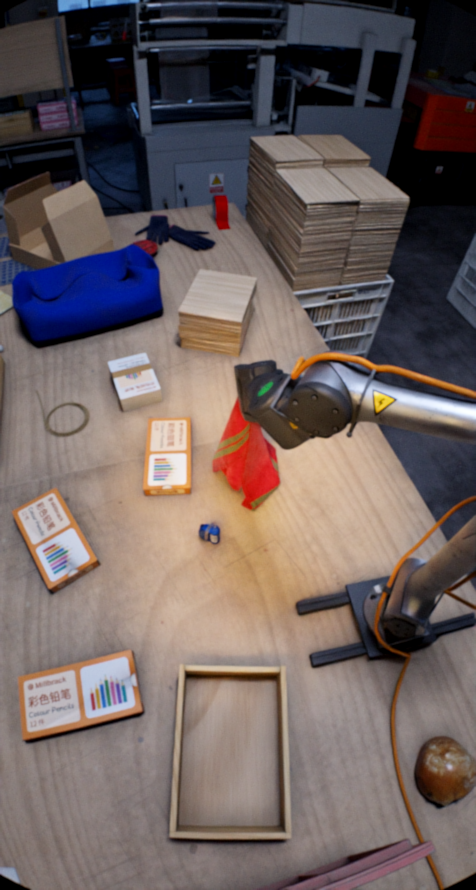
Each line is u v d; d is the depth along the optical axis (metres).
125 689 0.657
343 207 1.252
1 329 1.215
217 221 1.622
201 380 1.115
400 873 0.522
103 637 0.729
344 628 0.754
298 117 2.404
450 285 2.799
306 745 0.640
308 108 2.374
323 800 0.592
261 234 1.619
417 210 3.509
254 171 1.525
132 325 1.240
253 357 1.176
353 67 7.953
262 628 0.751
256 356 1.178
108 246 1.424
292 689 0.691
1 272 1.395
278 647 0.732
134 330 1.226
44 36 1.908
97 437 0.991
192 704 0.668
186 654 0.719
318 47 5.879
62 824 0.554
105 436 0.993
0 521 0.852
